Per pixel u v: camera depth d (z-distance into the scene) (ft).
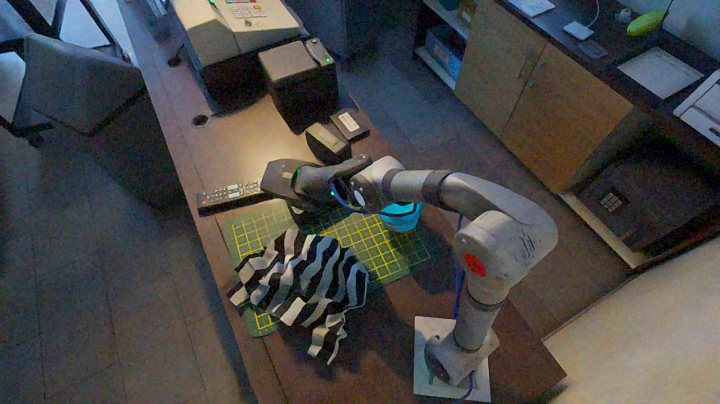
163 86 3.651
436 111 7.457
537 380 2.220
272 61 3.157
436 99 7.640
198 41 3.077
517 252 0.972
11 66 8.374
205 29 3.030
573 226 6.033
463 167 6.699
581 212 5.844
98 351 5.094
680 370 1.510
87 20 9.297
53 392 4.830
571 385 2.257
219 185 3.008
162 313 5.361
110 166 5.463
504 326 2.389
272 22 3.390
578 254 5.770
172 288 5.559
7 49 5.343
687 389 1.326
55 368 4.985
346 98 3.529
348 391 2.201
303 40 3.533
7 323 5.312
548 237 1.012
